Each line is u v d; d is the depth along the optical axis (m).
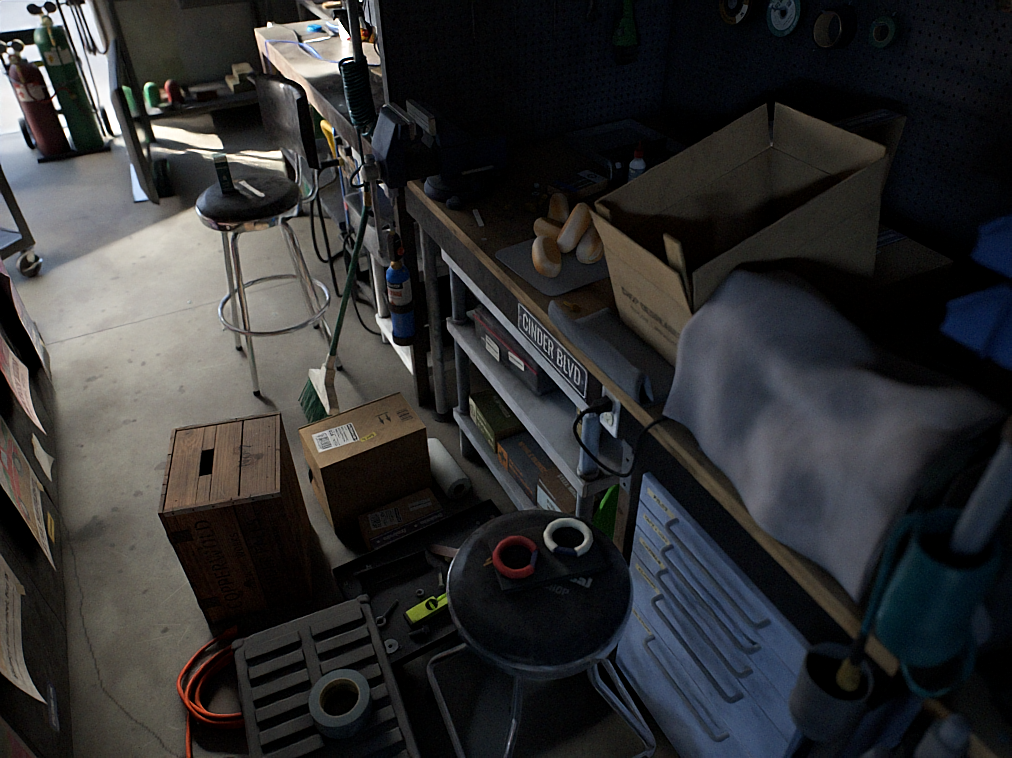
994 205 1.604
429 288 2.396
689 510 1.310
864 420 0.984
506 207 1.965
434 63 2.056
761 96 2.095
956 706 0.904
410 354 2.693
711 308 1.175
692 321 1.197
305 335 3.174
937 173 1.698
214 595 2.016
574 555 1.403
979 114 1.576
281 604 2.104
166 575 2.216
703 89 2.293
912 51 1.665
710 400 1.200
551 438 1.839
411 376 2.944
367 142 2.368
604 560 1.401
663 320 1.354
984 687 0.922
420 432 2.269
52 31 4.390
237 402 2.835
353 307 3.339
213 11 5.154
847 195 1.236
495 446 2.297
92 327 3.244
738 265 1.207
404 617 1.921
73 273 3.609
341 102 2.658
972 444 0.943
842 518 1.013
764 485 1.107
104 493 2.478
